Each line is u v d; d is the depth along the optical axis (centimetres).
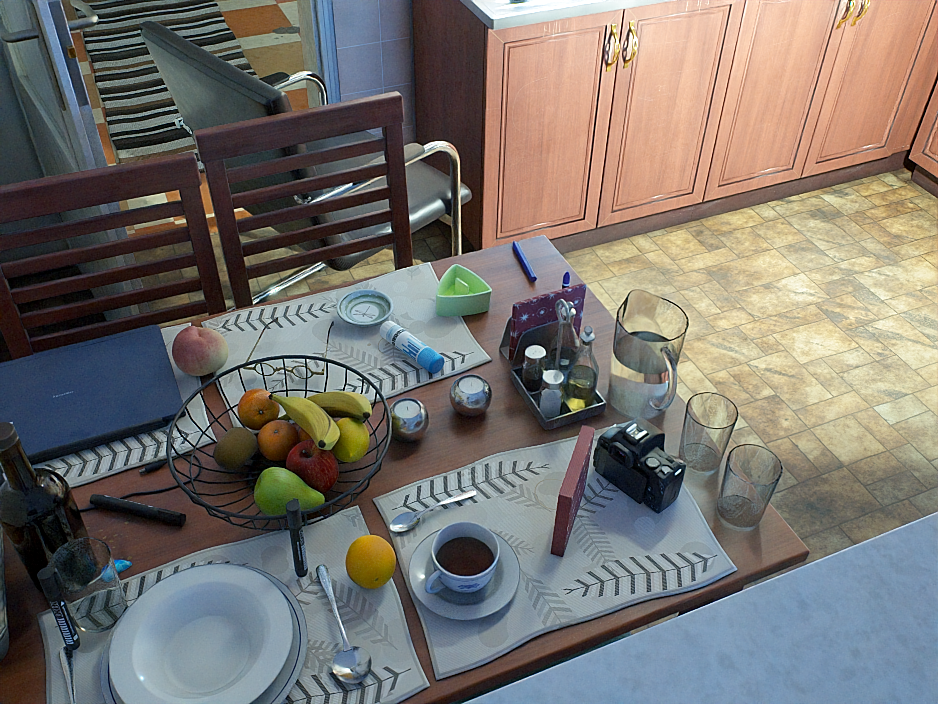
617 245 301.9
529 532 124.6
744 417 244.4
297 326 155.7
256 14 438.3
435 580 118.1
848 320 275.0
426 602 114.3
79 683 107.5
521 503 128.3
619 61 253.9
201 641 110.8
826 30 278.3
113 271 165.8
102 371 143.6
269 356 150.0
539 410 139.0
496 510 127.3
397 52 287.6
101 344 148.3
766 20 266.3
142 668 105.1
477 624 114.0
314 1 269.0
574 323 149.9
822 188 329.5
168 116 361.3
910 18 289.0
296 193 179.9
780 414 245.4
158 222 307.9
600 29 245.4
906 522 219.2
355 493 125.1
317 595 116.8
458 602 115.6
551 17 233.4
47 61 171.1
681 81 267.9
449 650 111.2
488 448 136.1
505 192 267.6
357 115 175.7
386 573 114.3
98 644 111.3
